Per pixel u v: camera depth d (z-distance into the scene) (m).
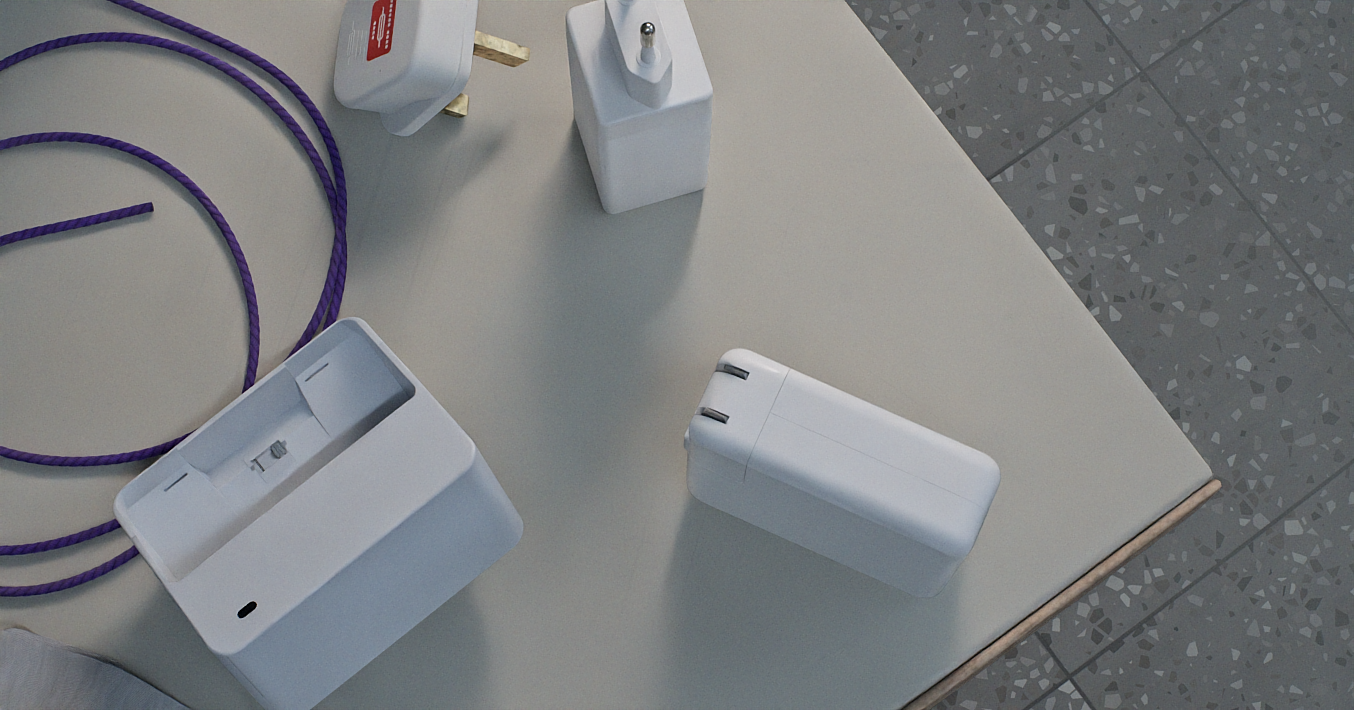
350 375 0.670
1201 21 1.648
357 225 0.709
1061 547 0.687
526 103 0.720
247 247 0.707
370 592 0.628
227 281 0.704
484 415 0.695
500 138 0.717
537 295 0.704
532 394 0.696
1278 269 1.601
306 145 0.712
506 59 0.703
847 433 0.612
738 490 0.647
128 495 0.653
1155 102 1.632
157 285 0.704
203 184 0.712
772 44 0.726
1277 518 1.556
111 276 0.704
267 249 0.707
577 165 0.715
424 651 0.676
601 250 0.708
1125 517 0.689
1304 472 1.564
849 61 0.725
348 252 0.707
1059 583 0.684
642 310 0.704
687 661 0.677
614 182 0.682
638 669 0.676
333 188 0.709
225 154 0.715
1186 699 1.524
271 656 0.619
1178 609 1.539
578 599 0.681
